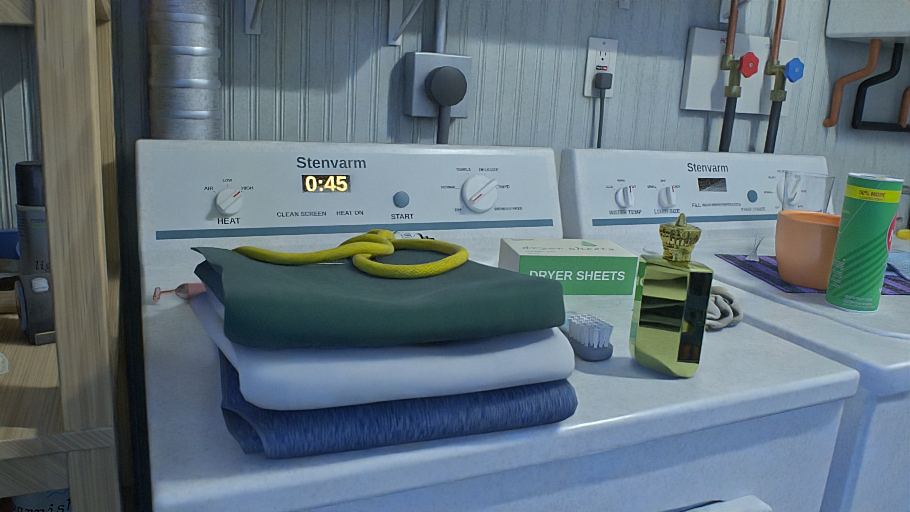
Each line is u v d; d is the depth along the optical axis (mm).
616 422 579
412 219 1099
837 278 911
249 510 457
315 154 1047
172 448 488
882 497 794
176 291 800
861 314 891
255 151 1012
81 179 511
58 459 554
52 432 543
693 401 619
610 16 1364
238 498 451
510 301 509
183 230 956
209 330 604
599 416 579
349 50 1168
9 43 962
